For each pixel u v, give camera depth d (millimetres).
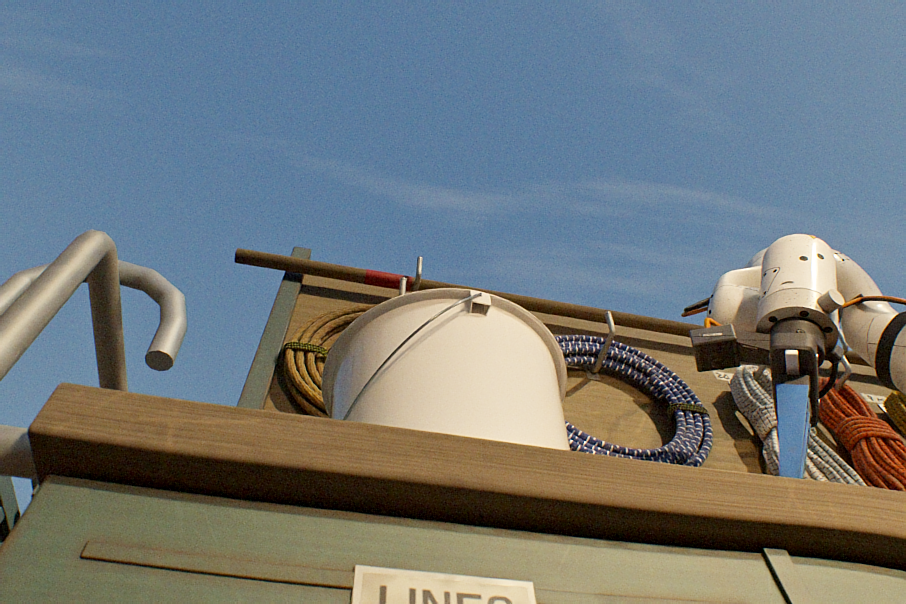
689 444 1060
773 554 346
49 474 296
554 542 327
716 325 665
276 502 320
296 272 1266
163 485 311
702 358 619
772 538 353
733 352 607
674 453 1031
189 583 266
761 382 1252
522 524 336
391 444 331
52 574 256
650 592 312
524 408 524
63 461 300
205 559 276
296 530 300
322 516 310
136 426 305
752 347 592
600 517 335
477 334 577
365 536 306
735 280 787
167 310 509
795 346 519
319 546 296
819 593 333
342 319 1129
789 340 527
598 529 341
